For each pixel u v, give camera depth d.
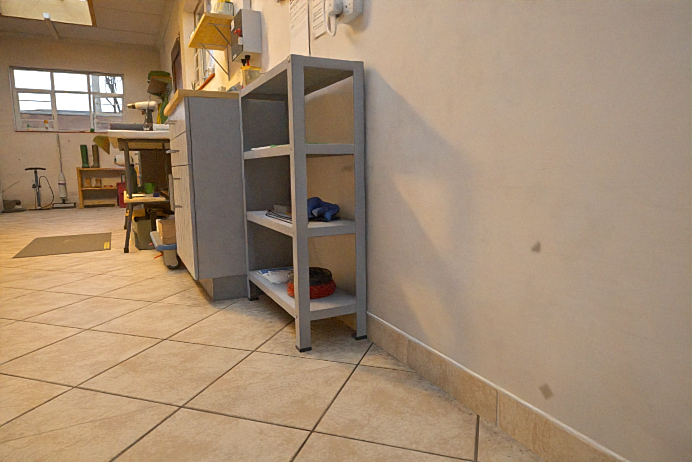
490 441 0.870
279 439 0.887
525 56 0.801
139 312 1.700
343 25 1.421
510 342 0.881
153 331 1.496
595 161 0.695
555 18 0.741
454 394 1.035
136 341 1.411
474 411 0.976
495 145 0.878
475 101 0.919
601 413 0.718
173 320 1.603
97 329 1.523
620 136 0.658
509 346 0.884
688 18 0.570
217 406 1.014
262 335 1.444
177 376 1.166
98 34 6.490
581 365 0.744
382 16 1.212
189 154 1.719
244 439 0.889
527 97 0.802
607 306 0.695
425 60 1.058
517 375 0.871
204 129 1.732
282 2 1.906
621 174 0.660
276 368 1.203
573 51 0.716
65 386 1.122
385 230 1.278
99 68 6.888
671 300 0.612
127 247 2.951
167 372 1.190
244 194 1.776
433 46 1.027
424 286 1.128
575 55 0.713
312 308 1.333
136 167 6.971
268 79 1.398
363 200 1.345
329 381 1.125
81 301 1.861
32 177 6.652
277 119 1.859
